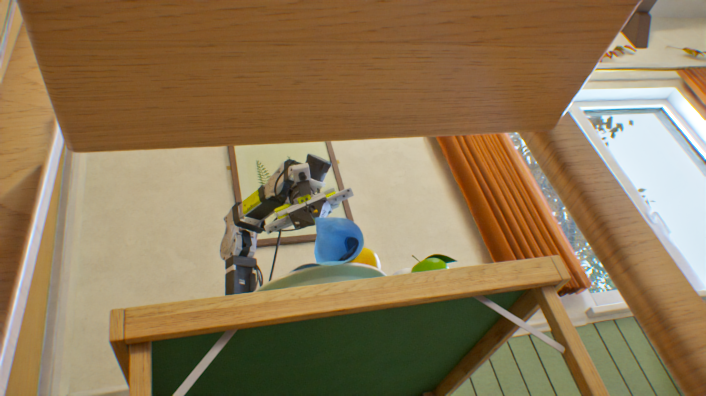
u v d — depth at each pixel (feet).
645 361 6.546
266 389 3.804
